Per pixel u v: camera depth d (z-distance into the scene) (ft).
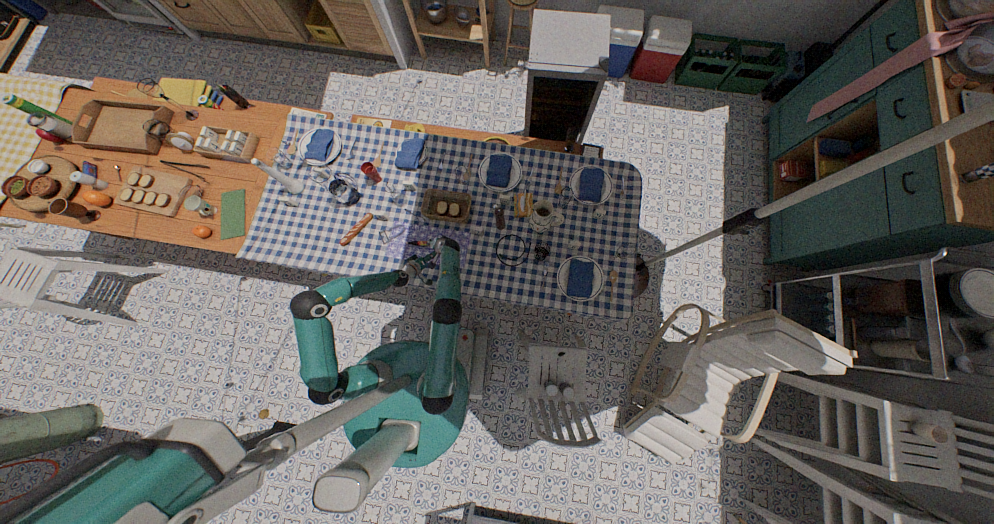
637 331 6.266
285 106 5.680
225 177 4.305
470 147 4.346
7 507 0.643
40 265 5.098
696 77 7.221
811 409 5.951
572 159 4.294
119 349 6.198
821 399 4.696
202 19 7.183
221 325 6.297
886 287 4.437
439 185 4.259
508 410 5.950
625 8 6.529
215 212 4.178
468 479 5.699
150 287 6.465
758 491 5.654
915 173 4.121
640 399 5.991
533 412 4.154
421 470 5.731
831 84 5.590
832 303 5.485
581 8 6.865
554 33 4.390
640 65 7.135
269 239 4.093
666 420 5.005
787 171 6.400
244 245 4.060
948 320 3.710
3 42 7.556
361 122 5.593
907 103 4.343
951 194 3.716
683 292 6.435
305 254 4.035
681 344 4.989
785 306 5.892
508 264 4.020
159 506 0.849
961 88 4.018
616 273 3.974
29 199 4.111
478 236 4.102
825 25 6.416
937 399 4.297
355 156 4.354
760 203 6.856
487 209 4.183
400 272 2.824
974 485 3.648
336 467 2.090
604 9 6.524
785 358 3.844
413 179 4.279
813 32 6.585
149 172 4.234
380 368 2.967
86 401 5.990
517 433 5.864
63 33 7.855
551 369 4.753
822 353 3.647
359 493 1.952
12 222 6.773
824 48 6.539
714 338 4.621
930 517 3.804
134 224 4.150
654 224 6.753
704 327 4.795
